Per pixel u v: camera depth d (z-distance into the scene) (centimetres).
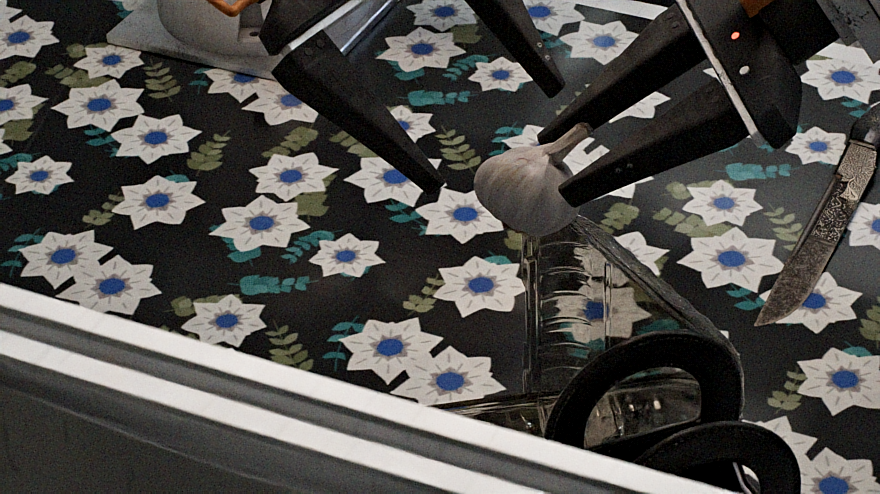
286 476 60.0
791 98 117.5
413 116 193.1
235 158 188.9
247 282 174.7
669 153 120.1
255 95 196.9
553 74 127.7
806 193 181.4
